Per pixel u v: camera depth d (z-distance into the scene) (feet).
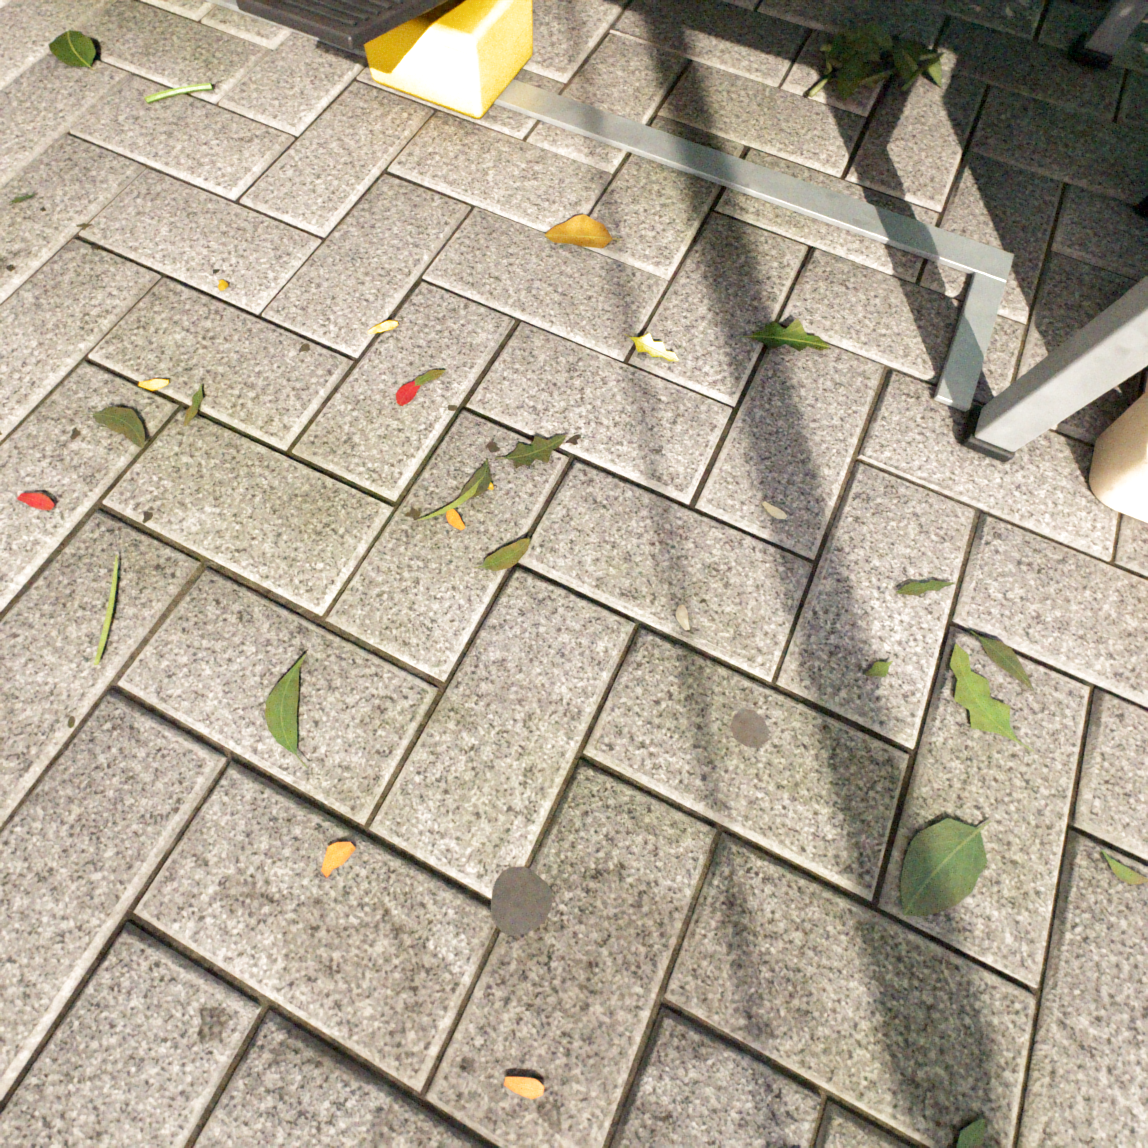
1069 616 1.481
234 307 1.787
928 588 1.493
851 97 2.166
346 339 1.734
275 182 1.954
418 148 2.022
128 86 2.100
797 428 1.661
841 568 1.517
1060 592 1.503
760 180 1.972
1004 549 1.543
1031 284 1.866
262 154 1.993
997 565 1.526
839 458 1.630
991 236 1.936
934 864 1.271
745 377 1.724
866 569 1.517
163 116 2.048
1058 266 1.898
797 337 1.761
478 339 1.745
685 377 1.716
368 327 1.751
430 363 1.711
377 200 1.935
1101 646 1.456
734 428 1.661
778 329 1.761
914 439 1.657
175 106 2.068
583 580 1.483
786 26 2.311
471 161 2.006
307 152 2.006
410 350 1.726
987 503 1.593
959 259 1.867
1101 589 1.509
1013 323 1.810
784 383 1.714
